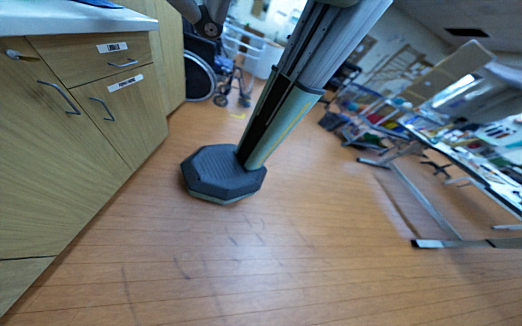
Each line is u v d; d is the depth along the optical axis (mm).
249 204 1012
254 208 1003
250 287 702
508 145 3422
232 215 919
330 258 931
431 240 1297
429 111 5497
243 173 897
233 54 3387
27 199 378
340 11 321
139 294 576
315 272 844
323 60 383
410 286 975
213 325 582
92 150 516
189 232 779
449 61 2023
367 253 1045
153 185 889
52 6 313
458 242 1227
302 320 680
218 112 1730
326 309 739
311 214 1125
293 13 4274
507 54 3828
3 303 404
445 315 915
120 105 570
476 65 2067
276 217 1009
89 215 603
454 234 1267
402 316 831
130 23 450
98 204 632
